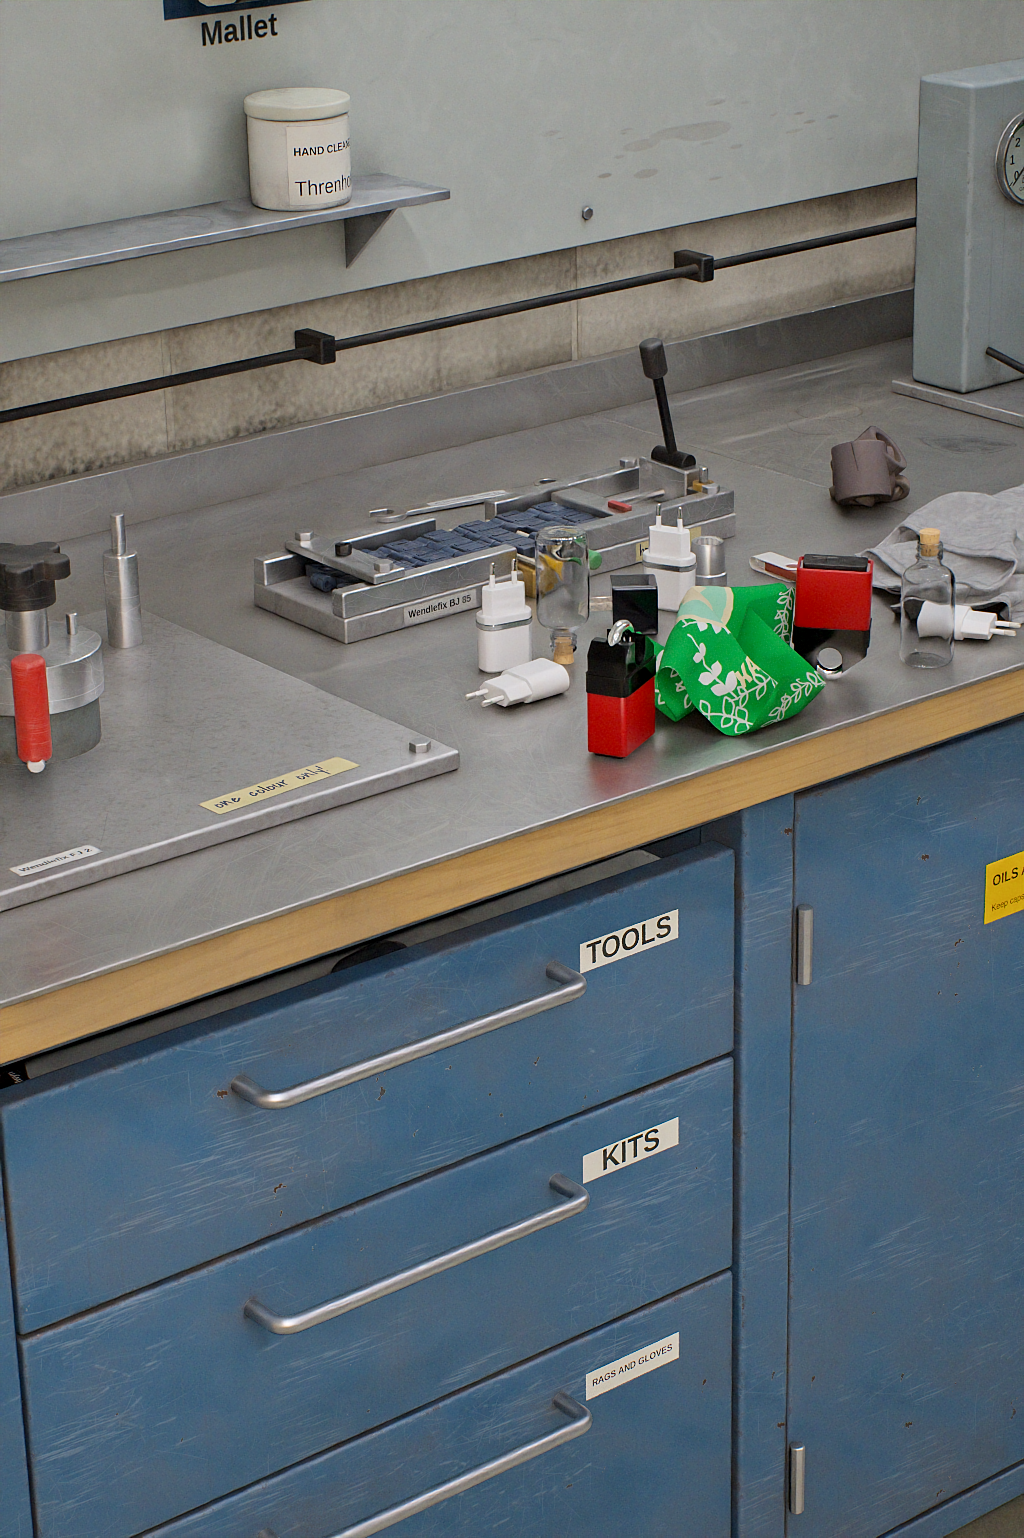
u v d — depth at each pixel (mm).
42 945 1995
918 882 2470
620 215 3030
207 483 2818
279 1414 2206
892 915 2462
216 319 2806
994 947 2550
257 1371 2182
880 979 2474
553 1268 2336
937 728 2388
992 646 2457
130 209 2694
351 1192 2190
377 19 2796
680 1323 2440
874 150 3213
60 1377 2076
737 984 2378
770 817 2341
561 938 2248
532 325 3029
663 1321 2428
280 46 2742
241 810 2151
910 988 2500
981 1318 2676
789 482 2857
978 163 2988
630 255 3081
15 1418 2057
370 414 2909
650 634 2492
